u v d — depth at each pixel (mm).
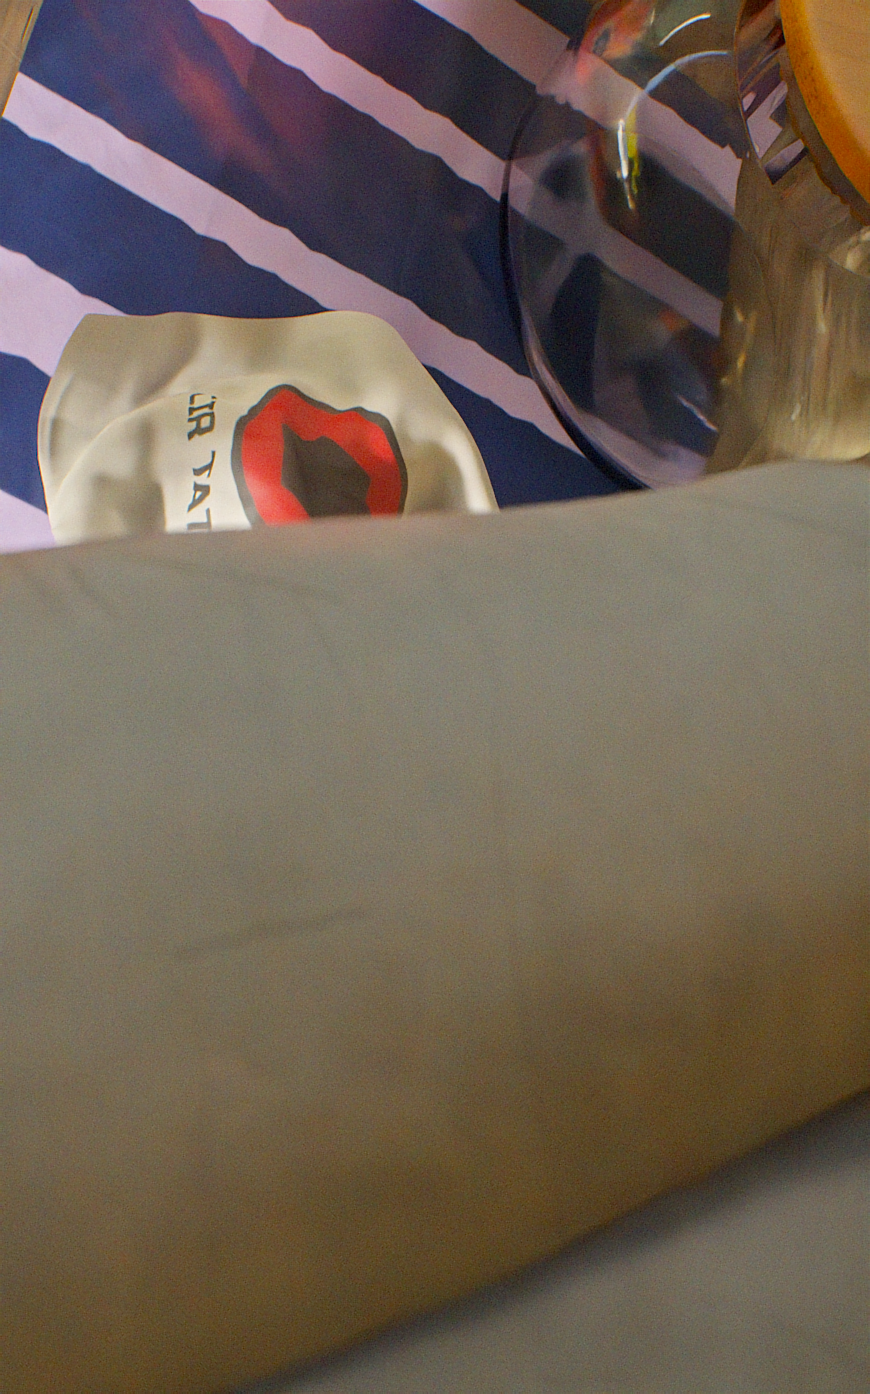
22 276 334
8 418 325
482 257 404
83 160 348
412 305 386
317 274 375
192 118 366
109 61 358
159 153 359
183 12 371
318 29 392
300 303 370
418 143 400
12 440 325
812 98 305
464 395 390
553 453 402
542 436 401
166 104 363
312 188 380
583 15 444
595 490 406
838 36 305
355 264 381
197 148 365
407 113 400
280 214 373
